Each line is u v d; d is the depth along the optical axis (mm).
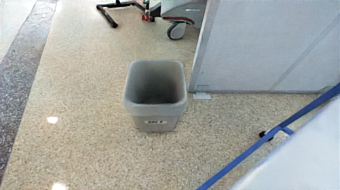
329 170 174
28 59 1508
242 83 1201
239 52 958
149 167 886
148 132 1031
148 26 2038
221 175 690
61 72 1398
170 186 826
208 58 993
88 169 870
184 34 1924
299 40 892
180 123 1083
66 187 810
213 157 934
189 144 983
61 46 1673
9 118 1071
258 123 1101
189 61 1560
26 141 967
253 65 1048
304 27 827
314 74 1127
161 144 978
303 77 1152
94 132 1020
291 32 850
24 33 1831
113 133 1019
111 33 1889
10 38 1750
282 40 891
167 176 858
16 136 986
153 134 1022
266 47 930
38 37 1781
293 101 1247
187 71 1456
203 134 1032
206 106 1188
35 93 1226
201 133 1037
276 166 176
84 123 1062
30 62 1479
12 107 1132
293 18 786
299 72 1108
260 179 166
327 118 221
